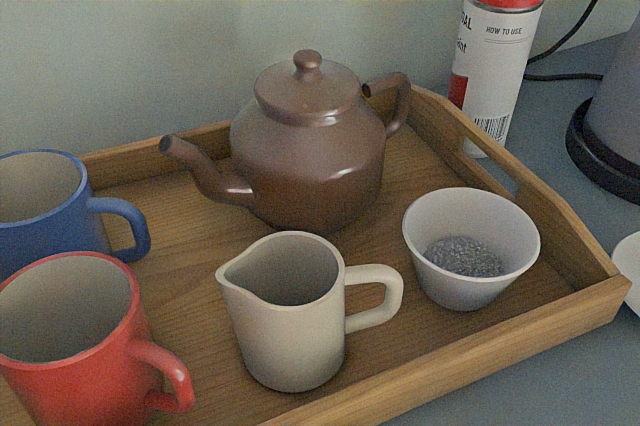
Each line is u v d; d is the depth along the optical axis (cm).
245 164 45.4
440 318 43.8
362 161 44.9
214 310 44.1
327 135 43.7
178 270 47.0
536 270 47.3
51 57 49.3
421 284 44.5
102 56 51.1
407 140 59.9
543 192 46.1
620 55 53.8
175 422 37.7
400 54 66.3
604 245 50.6
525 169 48.1
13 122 51.2
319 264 39.3
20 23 46.7
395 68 67.2
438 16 65.5
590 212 53.6
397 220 51.4
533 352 42.1
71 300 37.6
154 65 53.8
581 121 61.2
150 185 54.5
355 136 44.7
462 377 39.5
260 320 34.8
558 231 45.7
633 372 41.8
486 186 52.4
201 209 52.2
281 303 43.1
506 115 56.7
